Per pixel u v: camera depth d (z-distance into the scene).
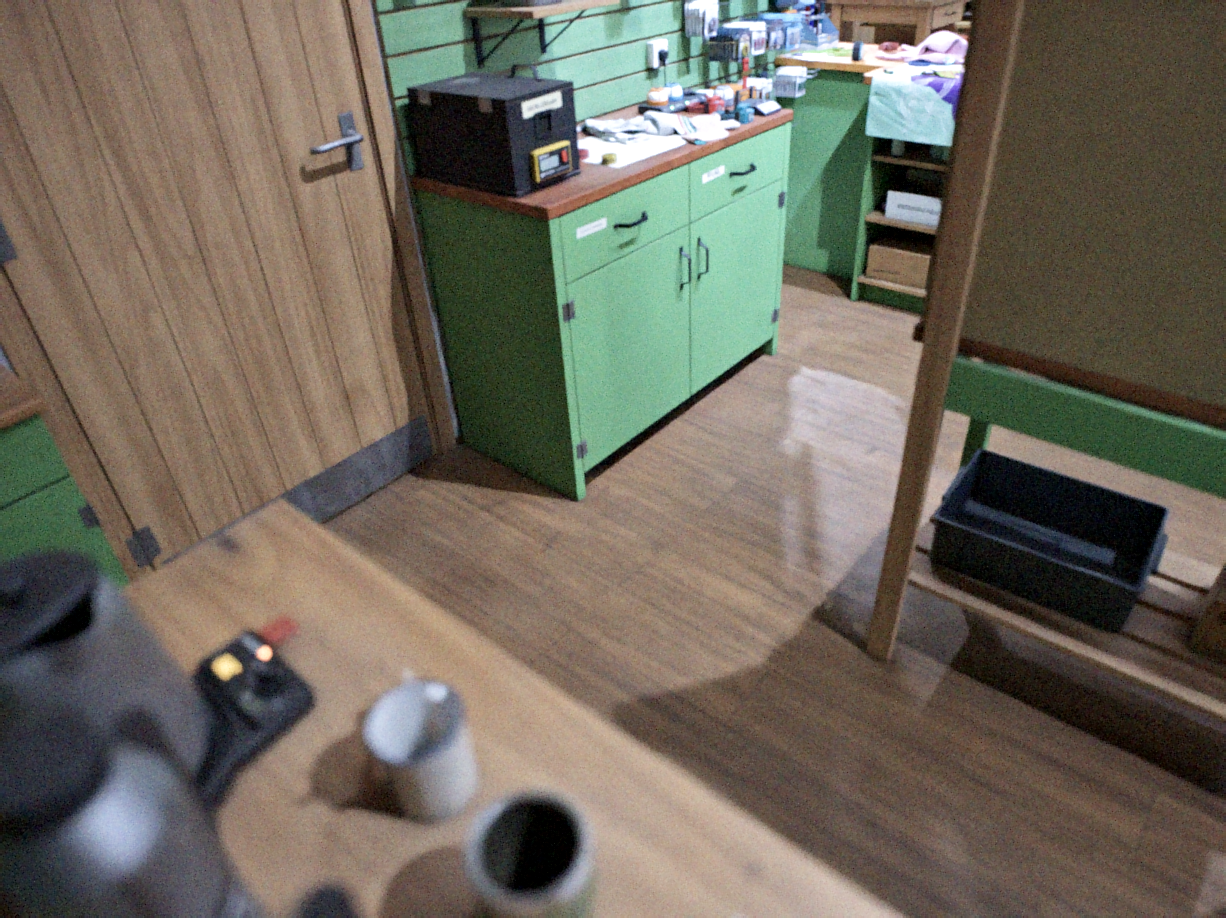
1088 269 1.181
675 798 0.613
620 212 2.075
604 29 2.504
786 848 0.575
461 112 1.917
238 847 0.596
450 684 0.716
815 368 2.945
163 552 1.987
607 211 2.035
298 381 2.123
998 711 1.699
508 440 2.466
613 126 2.362
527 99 1.853
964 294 1.300
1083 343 1.237
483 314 2.239
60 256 1.592
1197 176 1.035
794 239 3.669
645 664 1.864
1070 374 1.272
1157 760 1.575
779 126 2.529
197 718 0.621
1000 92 1.121
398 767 0.563
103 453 1.792
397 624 0.779
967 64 1.155
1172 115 1.021
